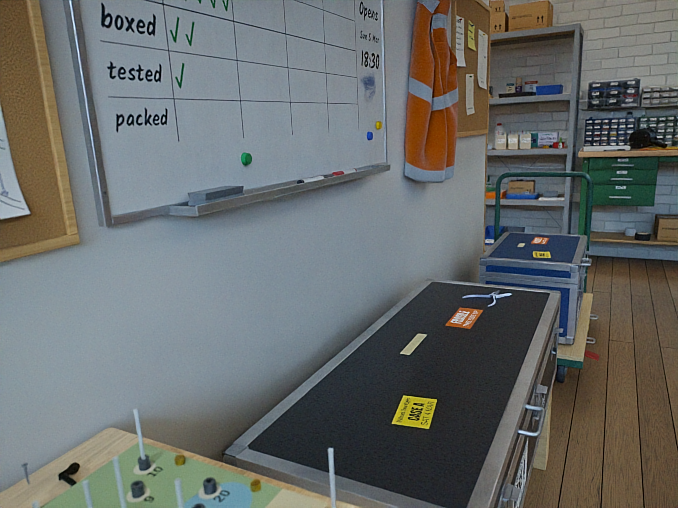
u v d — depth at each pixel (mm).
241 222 1081
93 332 786
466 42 2461
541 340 1323
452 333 1397
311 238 1340
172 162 885
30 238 678
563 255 2292
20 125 656
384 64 1628
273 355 1224
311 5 1236
